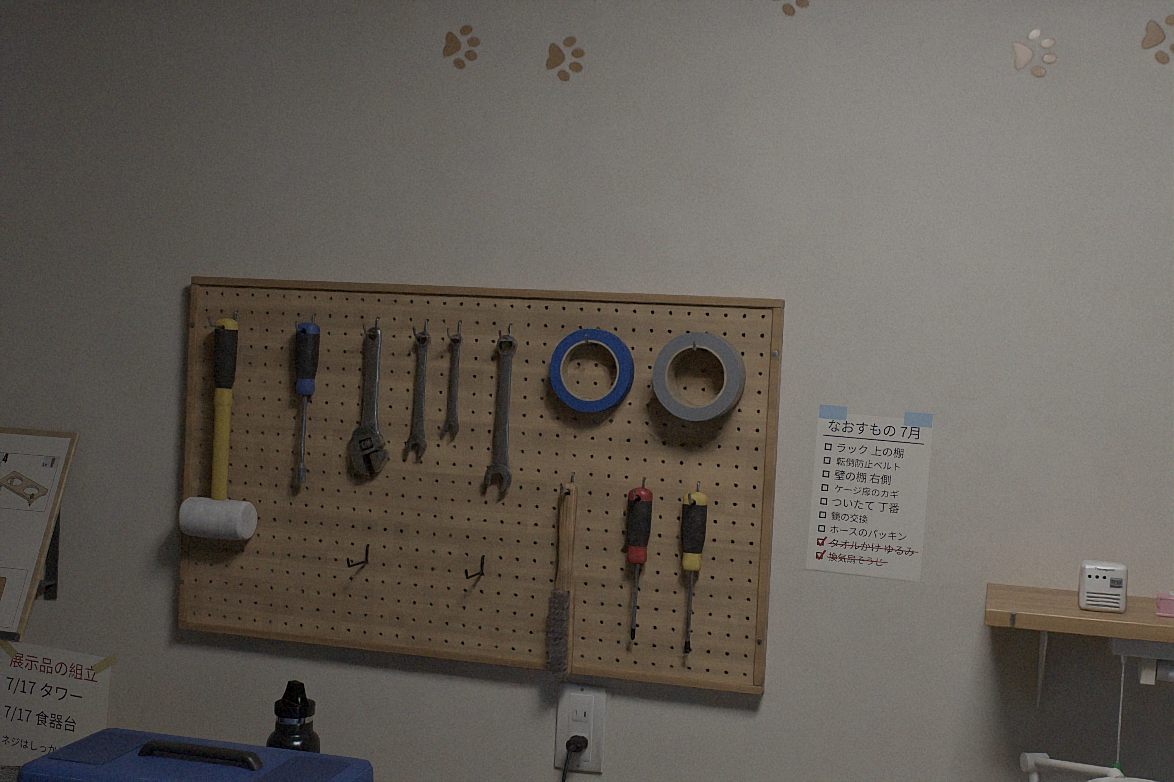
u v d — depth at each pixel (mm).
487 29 2024
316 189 2101
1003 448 1843
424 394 2022
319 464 2083
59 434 2203
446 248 2047
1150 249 1791
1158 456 1793
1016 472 1840
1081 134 1811
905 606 1881
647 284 1968
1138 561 1801
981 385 1849
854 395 1894
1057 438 1825
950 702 1867
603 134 1981
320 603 2087
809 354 1909
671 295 1930
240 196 2135
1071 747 1827
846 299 1894
